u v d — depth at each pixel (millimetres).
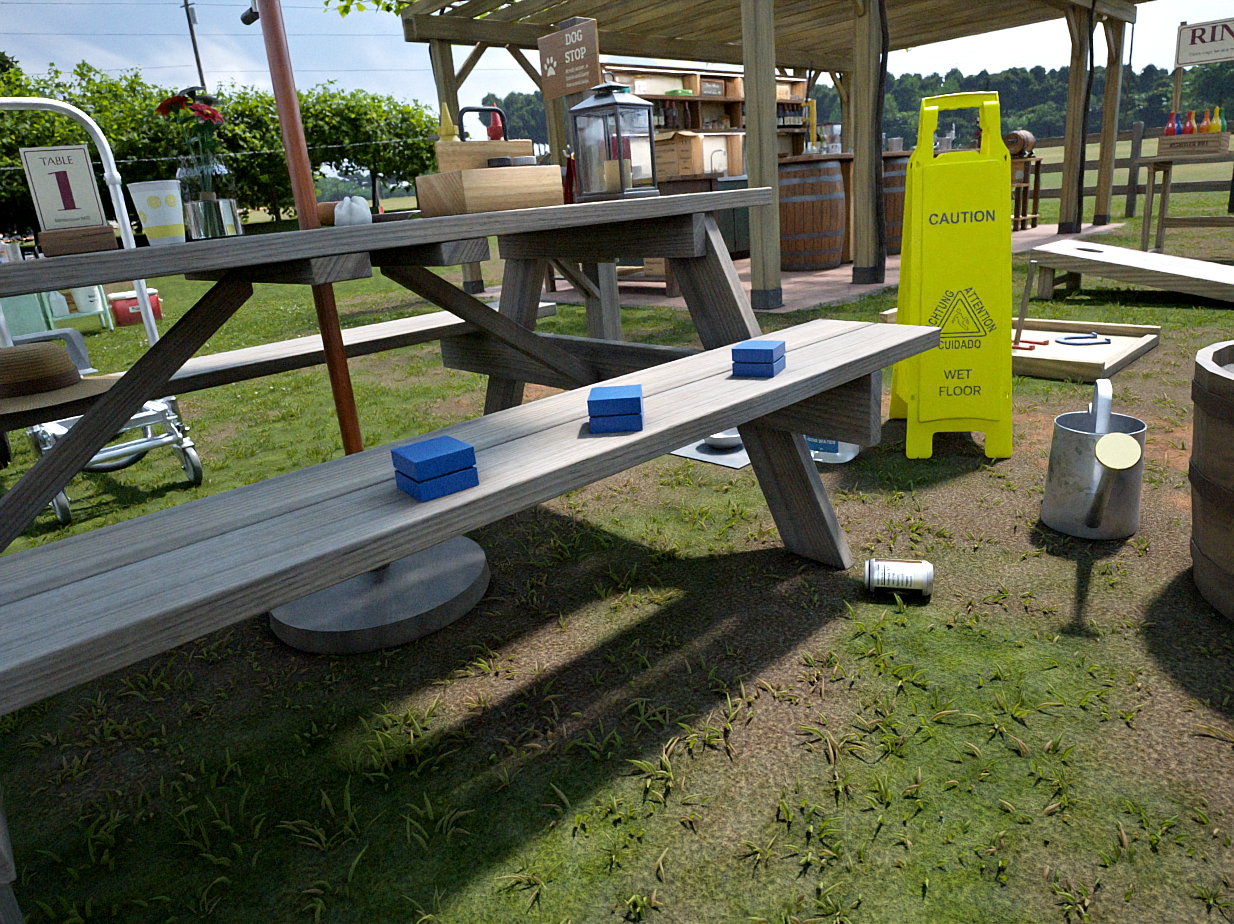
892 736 1058
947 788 979
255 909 889
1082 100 8049
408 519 780
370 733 1190
